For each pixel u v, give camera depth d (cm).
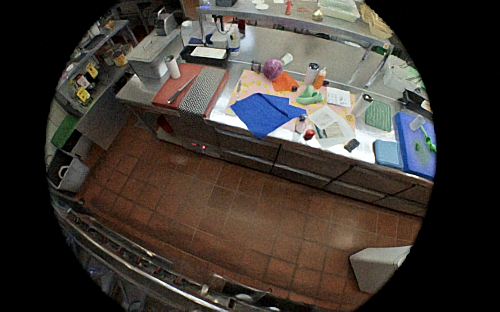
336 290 137.0
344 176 133.4
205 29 183.8
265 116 123.8
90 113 161.5
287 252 155.2
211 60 147.6
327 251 153.4
